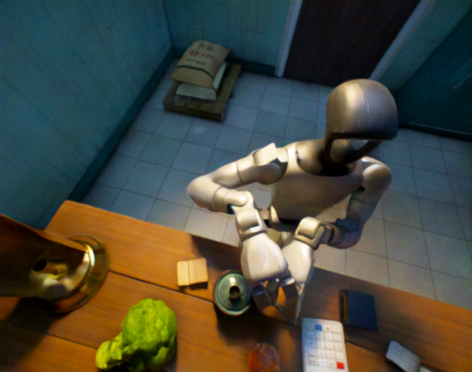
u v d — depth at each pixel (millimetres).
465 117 1864
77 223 630
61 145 1383
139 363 399
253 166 517
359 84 357
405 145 2030
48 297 501
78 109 1441
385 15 1761
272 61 2294
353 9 1775
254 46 2207
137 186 1716
